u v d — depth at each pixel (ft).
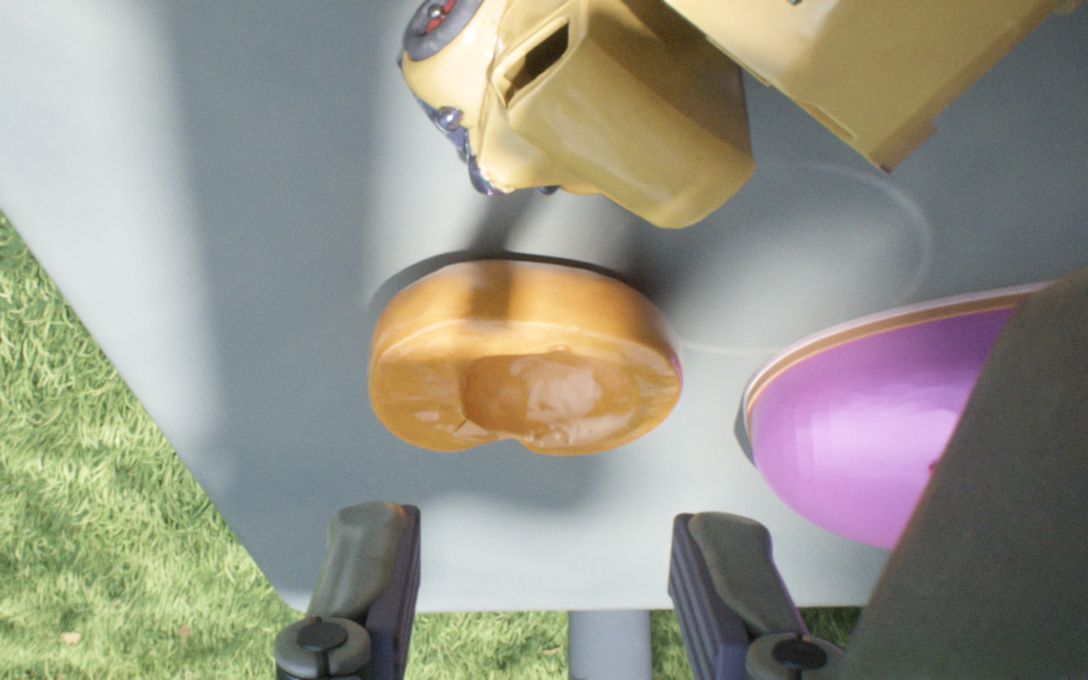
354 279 0.912
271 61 0.754
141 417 5.338
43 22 0.747
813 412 0.892
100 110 0.800
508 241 0.863
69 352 5.000
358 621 0.546
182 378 1.035
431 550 1.235
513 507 1.153
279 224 0.871
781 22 0.486
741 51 0.496
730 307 0.897
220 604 6.888
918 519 0.171
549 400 0.909
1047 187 0.776
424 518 1.185
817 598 1.239
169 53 0.757
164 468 5.764
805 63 0.491
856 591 1.220
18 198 0.876
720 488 1.093
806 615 6.336
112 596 6.749
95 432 5.415
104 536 6.197
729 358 0.944
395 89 0.763
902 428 0.857
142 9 0.732
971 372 0.832
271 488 1.167
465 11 0.656
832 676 0.494
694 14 0.501
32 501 5.997
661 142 0.594
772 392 0.928
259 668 7.317
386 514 0.622
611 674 2.479
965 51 0.498
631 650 2.518
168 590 6.660
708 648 0.535
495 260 0.837
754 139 0.768
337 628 0.527
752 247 0.845
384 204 0.845
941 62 0.499
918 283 0.858
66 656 7.720
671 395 0.851
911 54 0.495
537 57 0.703
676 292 0.889
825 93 0.500
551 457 1.079
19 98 0.799
